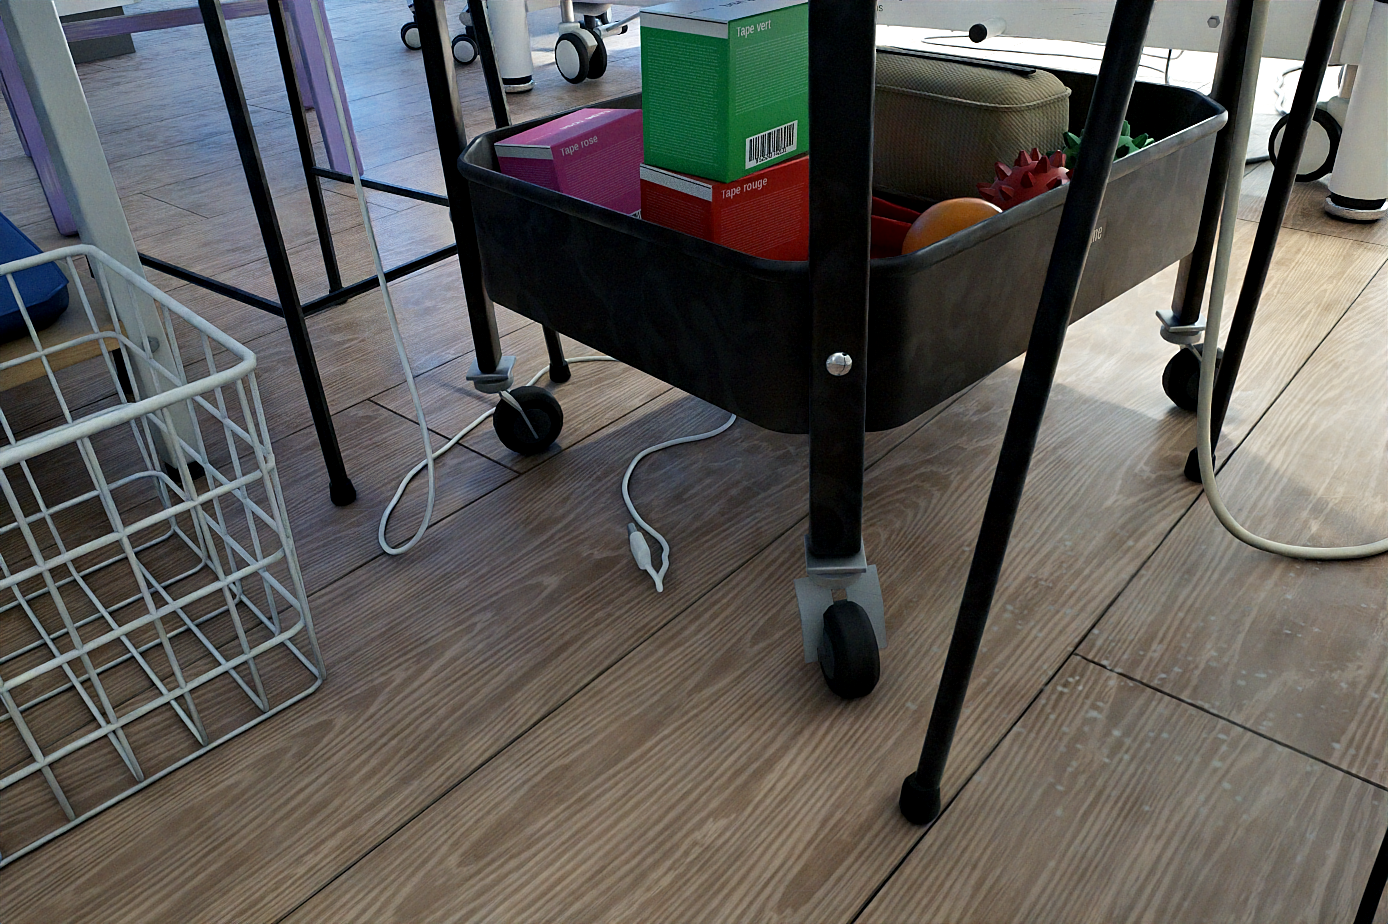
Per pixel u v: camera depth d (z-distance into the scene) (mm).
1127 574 632
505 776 524
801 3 541
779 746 532
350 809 511
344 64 2088
